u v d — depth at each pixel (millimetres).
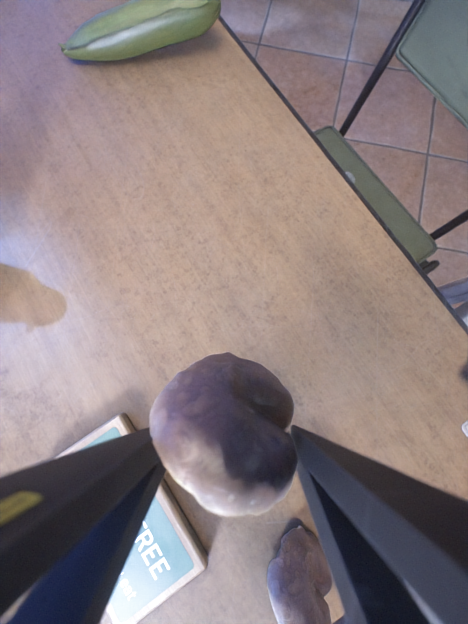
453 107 393
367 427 197
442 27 360
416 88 1116
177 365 207
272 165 238
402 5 1199
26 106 252
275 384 92
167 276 220
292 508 188
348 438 196
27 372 207
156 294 217
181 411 70
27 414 201
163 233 227
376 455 194
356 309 214
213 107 250
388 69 1136
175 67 259
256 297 216
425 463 192
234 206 231
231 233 227
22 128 248
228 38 265
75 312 215
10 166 240
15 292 219
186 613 177
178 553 173
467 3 333
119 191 235
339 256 222
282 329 211
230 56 261
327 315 213
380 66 440
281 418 88
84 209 232
